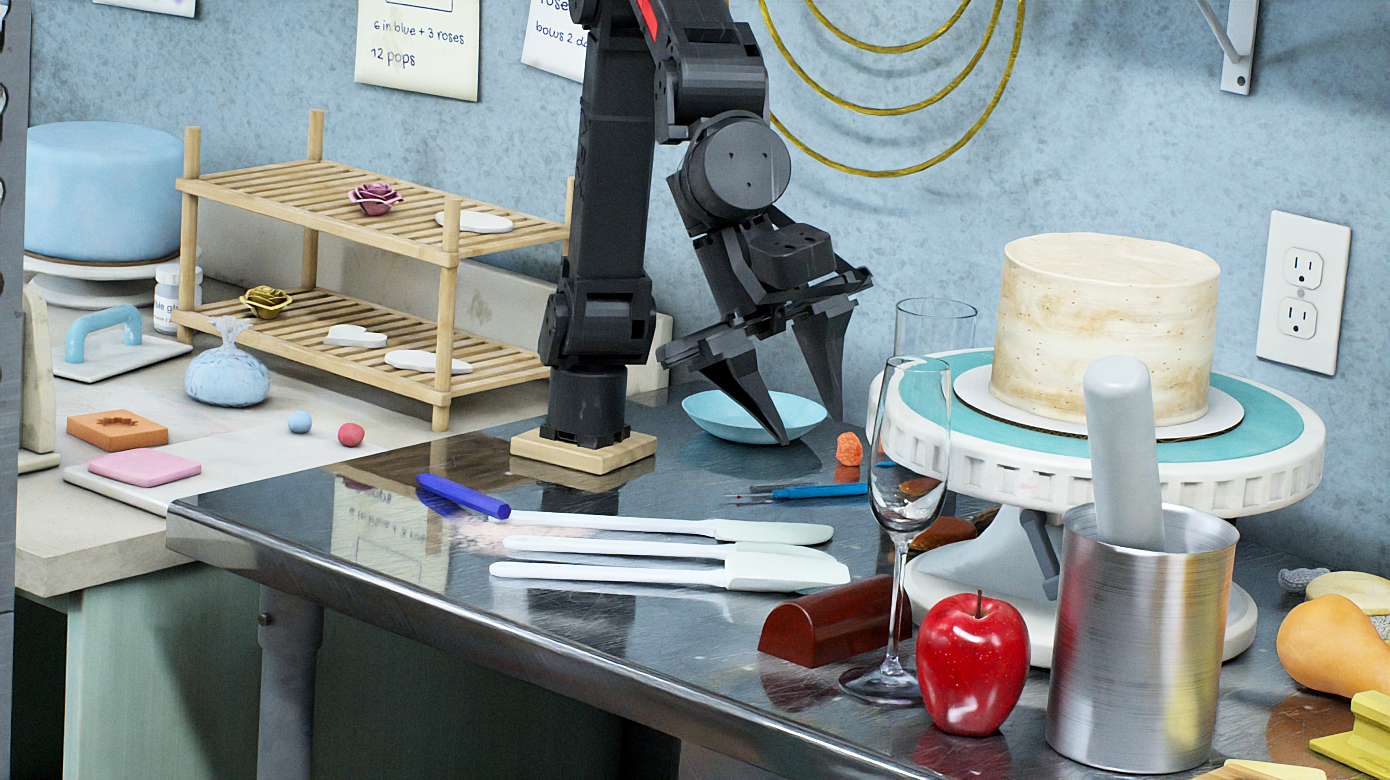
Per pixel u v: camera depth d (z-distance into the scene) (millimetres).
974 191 3225
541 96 3524
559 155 3521
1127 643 2527
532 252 3561
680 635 2754
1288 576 2942
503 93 3554
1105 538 2521
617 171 3051
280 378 3492
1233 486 2675
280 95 3744
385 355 3435
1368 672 2686
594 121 3035
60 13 3934
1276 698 2716
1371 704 2604
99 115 3919
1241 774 2450
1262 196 3044
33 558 2973
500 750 3425
